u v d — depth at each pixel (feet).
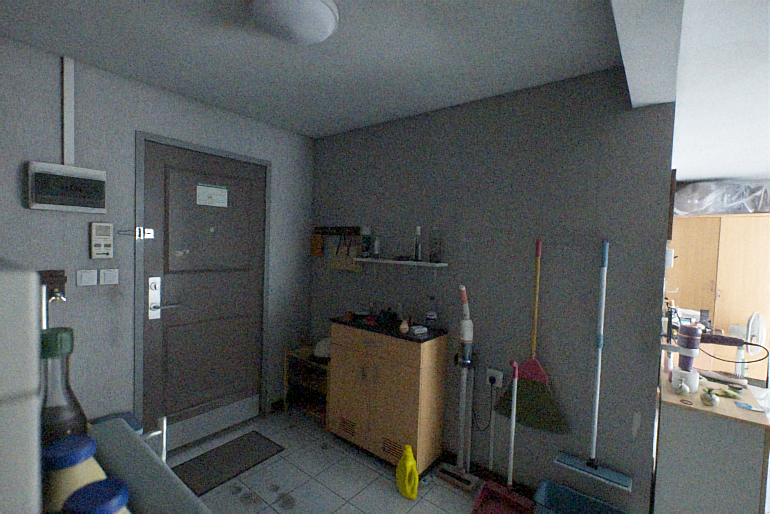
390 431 7.248
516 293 6.696
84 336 6.372
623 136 5.621
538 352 6.458
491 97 6.964
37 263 5.844
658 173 5.351
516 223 6.684
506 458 6.847
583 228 5.985
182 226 7.580
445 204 7.624
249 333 8.958
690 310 12.627
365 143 9.048
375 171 8.848
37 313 0.397
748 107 7.060
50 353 0.977
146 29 5.085
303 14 4.271
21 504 0.392
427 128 7.888
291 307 9.931
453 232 7.511
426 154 7.911
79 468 0.885
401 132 8.336
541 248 6.408
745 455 4.843
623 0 3.157
